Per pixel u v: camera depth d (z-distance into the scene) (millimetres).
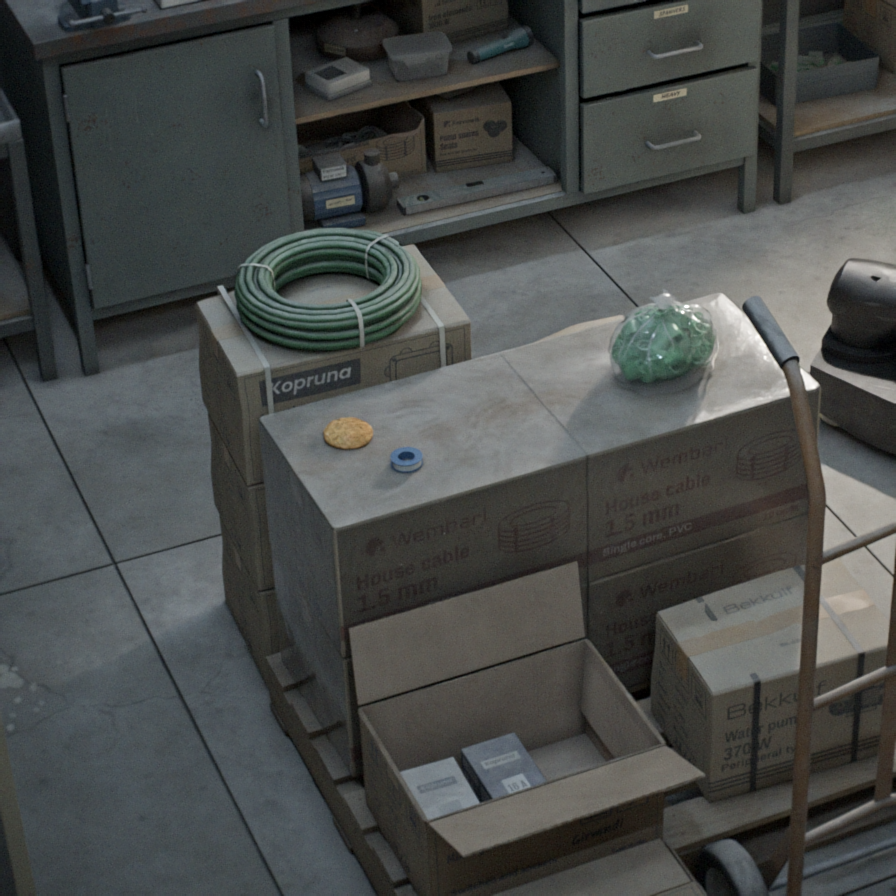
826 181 6160
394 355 4217
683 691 4039
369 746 3915
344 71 5508
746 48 5747
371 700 3929
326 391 4196
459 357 4274
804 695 3519
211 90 5187
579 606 4038
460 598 3932
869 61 6136
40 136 5251
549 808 3664
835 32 6344
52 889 4044
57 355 5507
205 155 5259
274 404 4168
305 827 4170
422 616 3913
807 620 3443
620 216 6020
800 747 3574
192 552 4858
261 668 4505
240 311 4232
